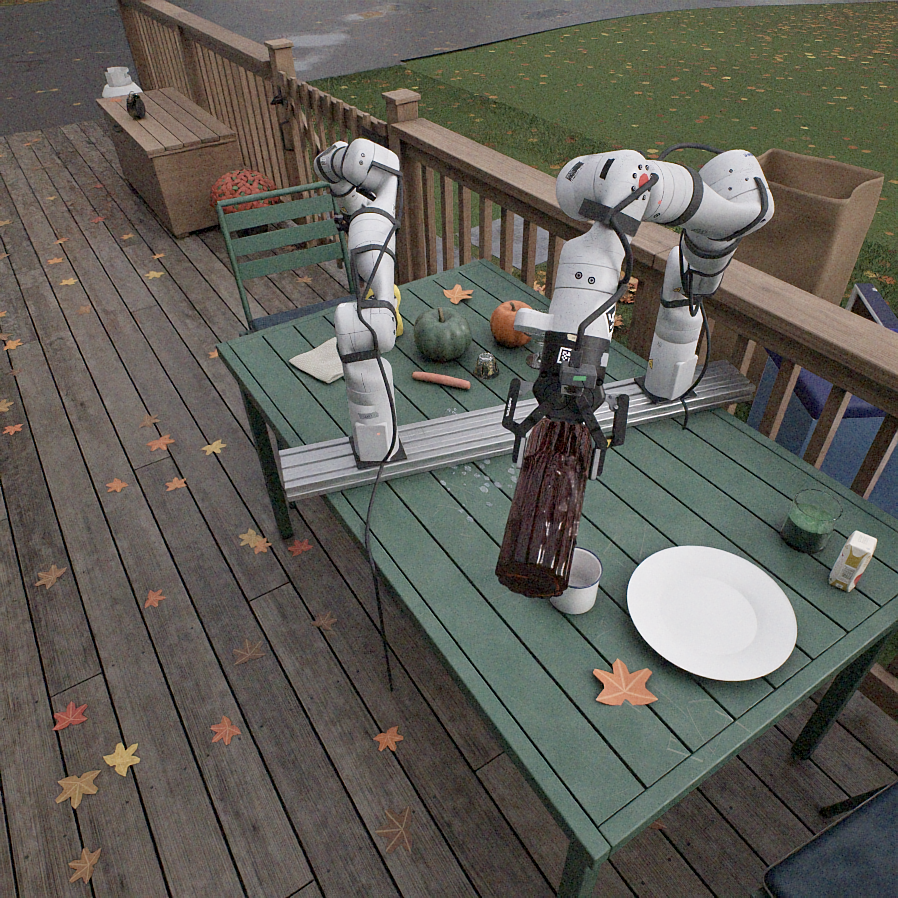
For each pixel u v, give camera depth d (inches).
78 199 183.52
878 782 66.02
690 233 44.65
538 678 43.01
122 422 110.93
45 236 166.15
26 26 374.00
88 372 121.99
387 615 81.81
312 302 138.61
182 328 132.38
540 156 196.98
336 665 76.98
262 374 68.72
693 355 59.03
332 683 75.34
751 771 67.46
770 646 43.57
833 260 93.40
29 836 64.38
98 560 89.36
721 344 109.52
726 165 37.22
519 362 69.12
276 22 363.76
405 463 56.10
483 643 44.99
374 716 72.36
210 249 158.79
